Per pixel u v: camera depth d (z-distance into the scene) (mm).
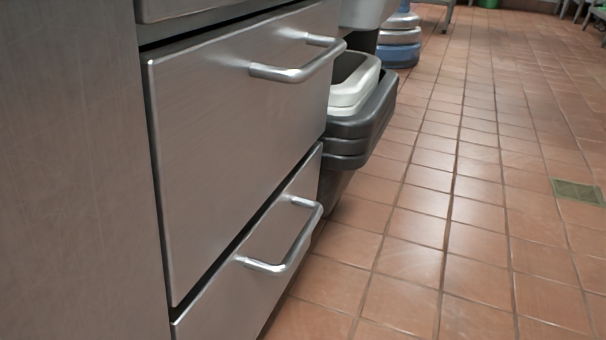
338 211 1248
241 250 461
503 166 1592
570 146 1809
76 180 211
